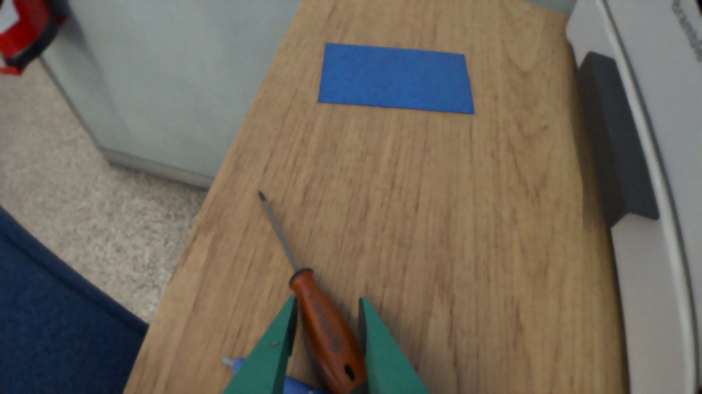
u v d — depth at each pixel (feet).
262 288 0.743
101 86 2.864
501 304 0.739
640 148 0.705
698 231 0.512
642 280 0.643
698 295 0.485
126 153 3.663
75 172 3.822
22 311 0.567
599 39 0.953
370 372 0.528
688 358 0.474
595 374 0.666
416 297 0.743
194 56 2.351
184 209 3.628
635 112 0.750
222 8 2.005
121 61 2.560
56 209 3.574
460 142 0.956
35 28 1.968
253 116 0.981
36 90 4.519
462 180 0.894
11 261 0.544
